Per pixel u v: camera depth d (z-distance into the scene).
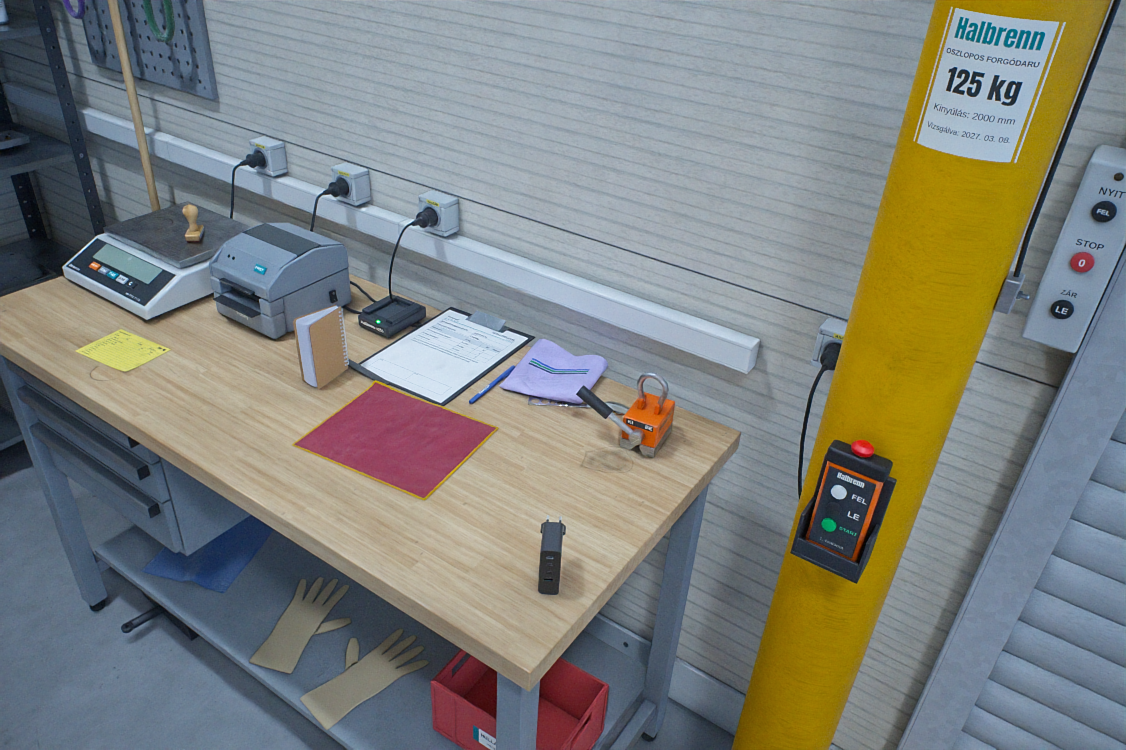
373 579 1.204
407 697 1.834
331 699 1.816
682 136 1.444
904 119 0.897
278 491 1.338
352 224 1.984
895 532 1.099
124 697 2.024
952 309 0.915
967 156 0.832
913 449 1.020
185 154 2.258
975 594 1.410
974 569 1.476
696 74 1.383
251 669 1.874
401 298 1.824
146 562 2.127
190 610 2.005
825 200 1.348
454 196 1.812
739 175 1.415
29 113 2.744
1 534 2.455
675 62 1.395
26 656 2.107
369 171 1.931
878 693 1.722
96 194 2.561
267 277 1.678
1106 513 1.252
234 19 1.977
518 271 1.743
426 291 1.994
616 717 1.819
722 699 1.988
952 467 1.418
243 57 2.015
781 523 1.678
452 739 1.731
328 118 1.935
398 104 1.792
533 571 1.220
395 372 1.641
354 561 1.219
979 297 0.911
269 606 2.027
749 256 1.469
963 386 0.995
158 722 1.973
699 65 1.374
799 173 1.354
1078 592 1.329
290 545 2.202
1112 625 1.325
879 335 0.968
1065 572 1.327
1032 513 1.293
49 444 1.867
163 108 2.296
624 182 1.550
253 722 1.985
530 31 1.530
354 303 1.878
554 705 1.819
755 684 1.367
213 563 2.121
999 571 1.367
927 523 1.491
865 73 1.233
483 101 1.659
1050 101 0.797
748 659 1.899
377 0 1.704
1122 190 1.037
